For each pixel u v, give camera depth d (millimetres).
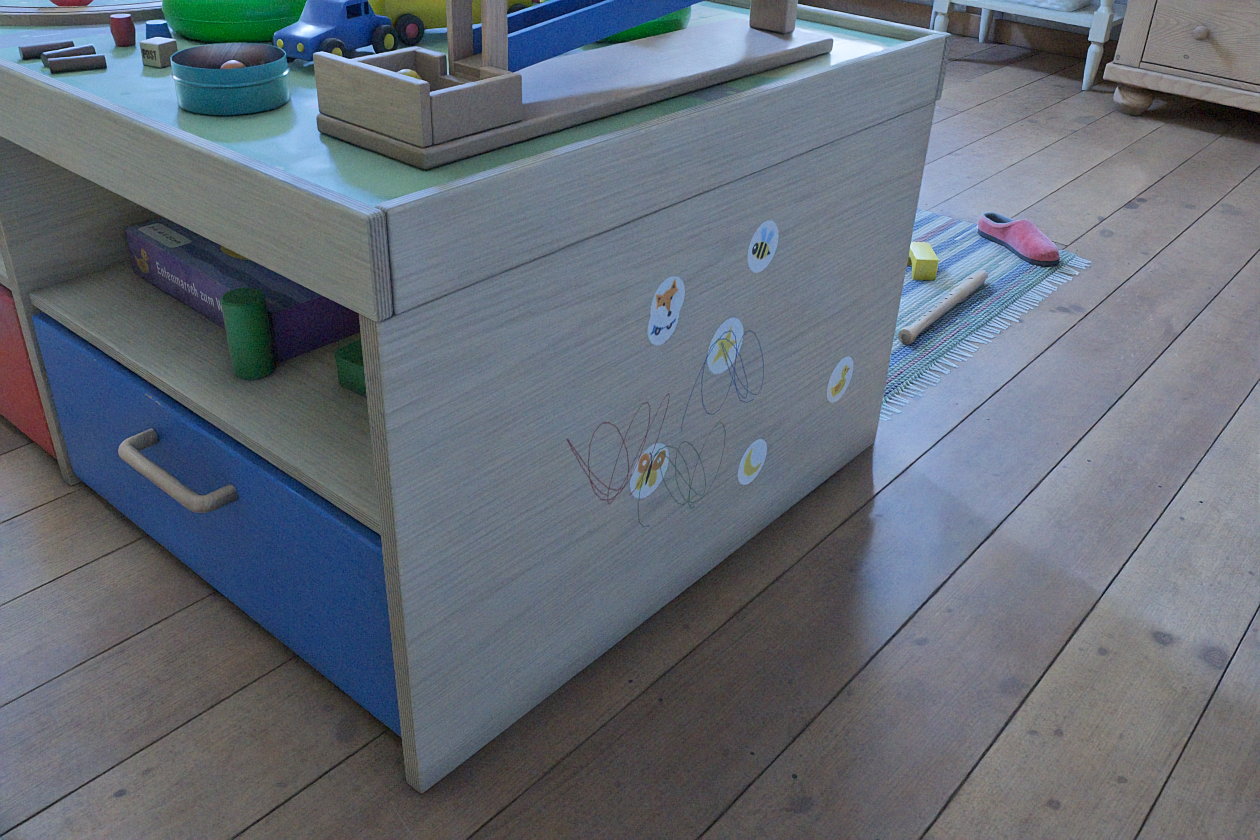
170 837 909
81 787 949
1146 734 1049
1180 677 1117
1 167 1128
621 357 947
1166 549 1302
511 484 893
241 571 1076
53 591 1163
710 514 1185
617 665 1104
